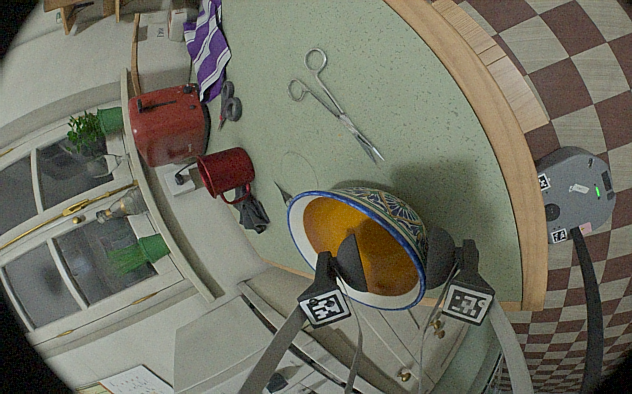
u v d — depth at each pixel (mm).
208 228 579
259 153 290
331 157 189
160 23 334
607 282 275
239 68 241
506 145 88
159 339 318
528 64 407
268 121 239
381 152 150
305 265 359
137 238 506
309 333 249
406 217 107
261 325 311
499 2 339
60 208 298
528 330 634
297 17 140
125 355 202
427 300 177
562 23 222
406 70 110
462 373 367
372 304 133
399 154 141
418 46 96
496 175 98
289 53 168
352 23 114
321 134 186
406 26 93
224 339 274
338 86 150
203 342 266
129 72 478
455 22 237
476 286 54
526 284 96
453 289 61
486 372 419
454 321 532
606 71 185
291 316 66
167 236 459
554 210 407
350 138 165
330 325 274
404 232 93
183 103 358
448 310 62
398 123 131
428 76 102
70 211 314
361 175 174
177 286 529
